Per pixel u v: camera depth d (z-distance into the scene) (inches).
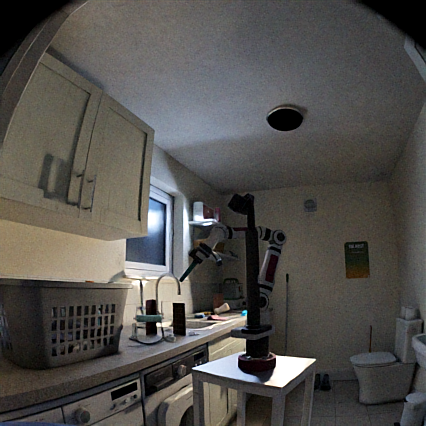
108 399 28.93
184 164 99.10
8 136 25.30
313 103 58.45
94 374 25.85
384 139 69.76
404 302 90.85
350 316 106.83
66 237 49.95
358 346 103.57
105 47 36.96
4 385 16.88
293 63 44.33
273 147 85.32
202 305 108.85
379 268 103.38
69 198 37.28
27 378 20.32
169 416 38.48
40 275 43.23
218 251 104.79
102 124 43.26
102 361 31.34
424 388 56.80
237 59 44.63
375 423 59.03
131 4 27.01
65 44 32.63
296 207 121.30
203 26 34.85
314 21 30.83
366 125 64.20
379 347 99.32
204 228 110.38
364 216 107.96
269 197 126.93
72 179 37.67
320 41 36.01
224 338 68.32
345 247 110.66
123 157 50.12
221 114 66.61
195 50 41.70
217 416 61.05
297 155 90.15
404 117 54.77
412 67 34.38
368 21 26.60
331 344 108.83
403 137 65.46
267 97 58.09
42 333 24.28
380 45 31.92
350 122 64.44
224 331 63.42
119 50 38.79
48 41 16.38
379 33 28.67
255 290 39.91
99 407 27.18
